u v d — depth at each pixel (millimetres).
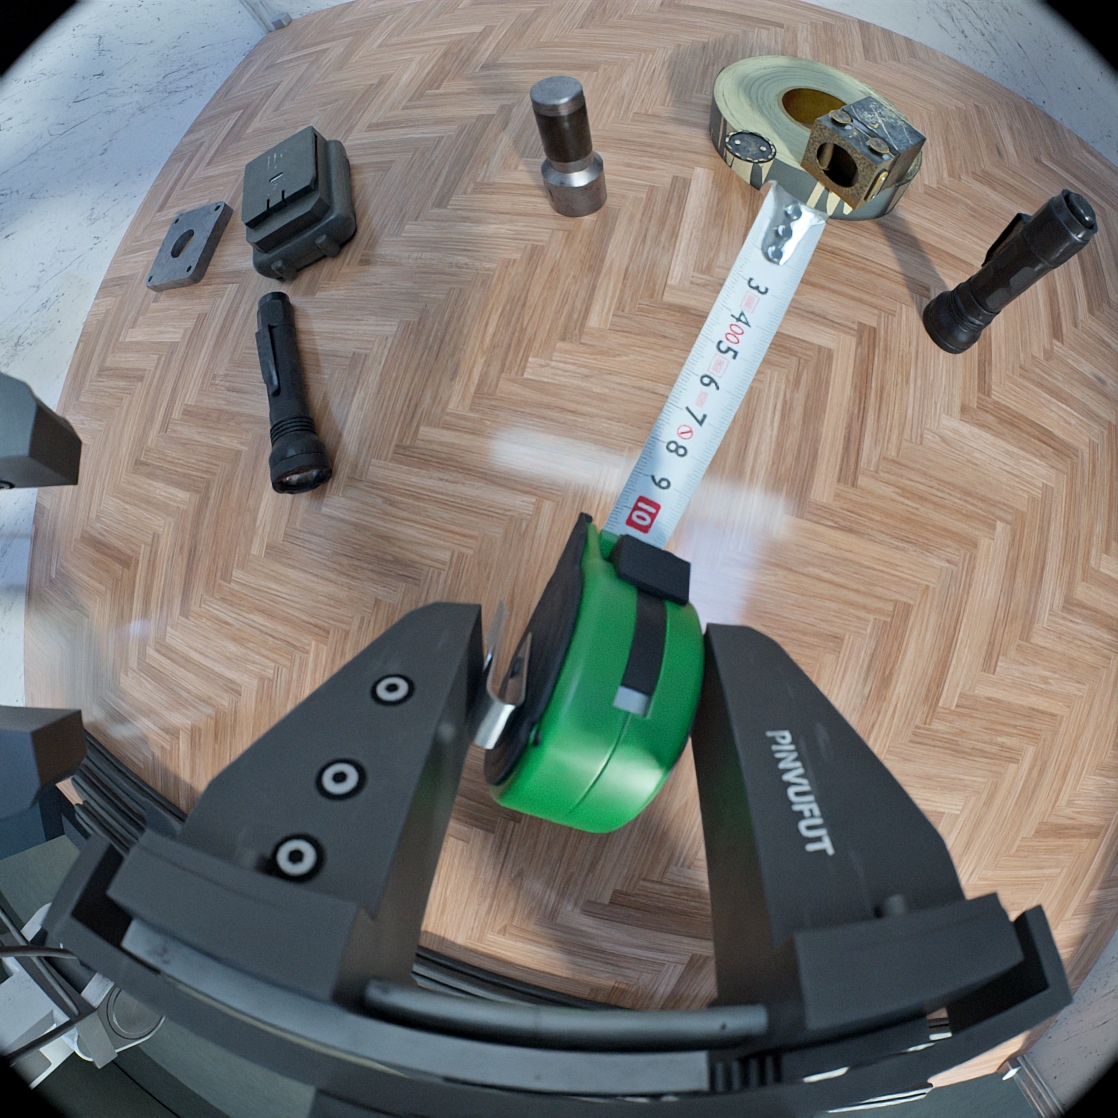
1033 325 219
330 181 259
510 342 268
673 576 111
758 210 248
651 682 94
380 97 290
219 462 297
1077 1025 149
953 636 231
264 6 281
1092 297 205
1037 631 220
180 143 333
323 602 282
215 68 305
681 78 255
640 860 254
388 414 278
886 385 238
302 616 285
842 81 203
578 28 266
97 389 328
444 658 95
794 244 110
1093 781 205
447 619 106
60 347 321
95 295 339
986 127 214
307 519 285
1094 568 212
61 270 281
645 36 258
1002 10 114
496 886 266
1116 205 188
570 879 260
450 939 270
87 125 208
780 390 247
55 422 64
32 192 196
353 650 279
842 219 239
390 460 277
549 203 267
